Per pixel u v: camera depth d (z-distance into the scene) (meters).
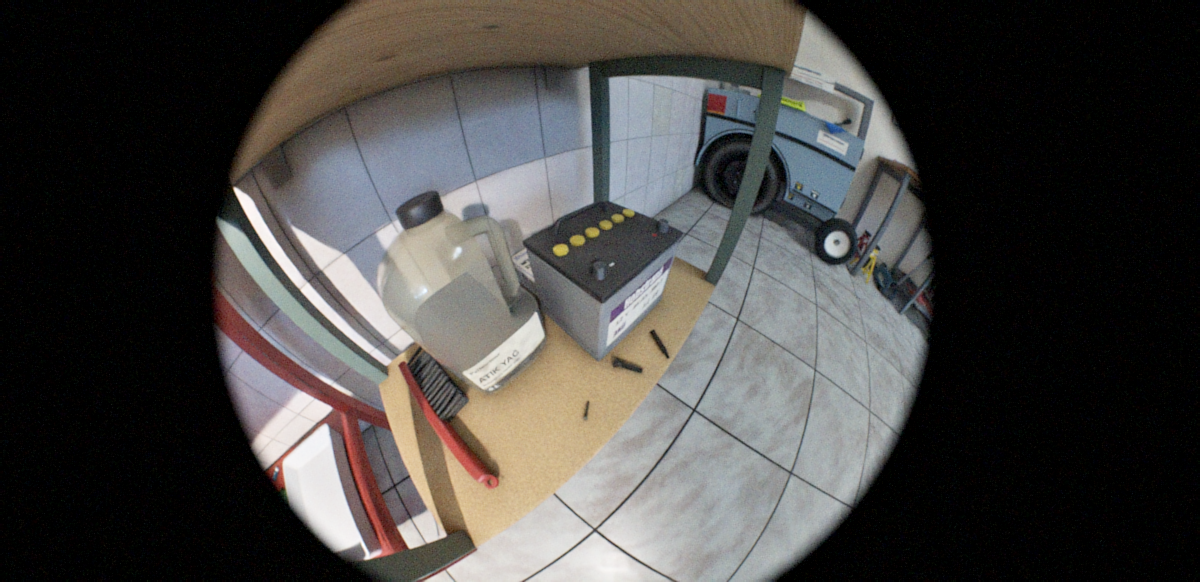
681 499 0.309
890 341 0.339
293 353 0.211
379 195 0.282
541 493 0.214
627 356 0.368
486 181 0.435
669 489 0.335
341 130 0.171
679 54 0.222
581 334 0.357
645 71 0.294
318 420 0.271
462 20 0.092
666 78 0.644
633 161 0.789
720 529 0.223
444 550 0.102
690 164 1.269
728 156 1.092
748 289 0.748
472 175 0.404
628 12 0.109
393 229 0.332
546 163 0.523
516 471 0.238
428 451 0.246
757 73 0.165
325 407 0.291
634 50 0.239
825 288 0.684
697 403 0.482
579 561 0.224
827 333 0.520
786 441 0.327
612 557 0.226
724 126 0.971
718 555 0.169
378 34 0.056
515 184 0.493
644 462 0.395
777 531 0.151
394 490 0.301
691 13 0.086
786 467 0.275
